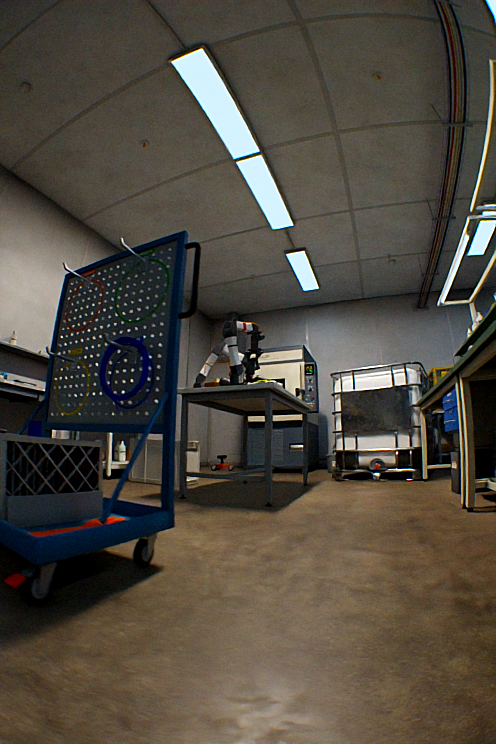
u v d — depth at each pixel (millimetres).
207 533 1262
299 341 5916
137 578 742
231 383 2144
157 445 2956
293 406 2642
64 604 529
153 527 833
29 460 739
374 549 972
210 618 559
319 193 3125
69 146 2337
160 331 1070
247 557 967
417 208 3153
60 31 1094
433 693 239
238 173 2889
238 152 2572
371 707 252
